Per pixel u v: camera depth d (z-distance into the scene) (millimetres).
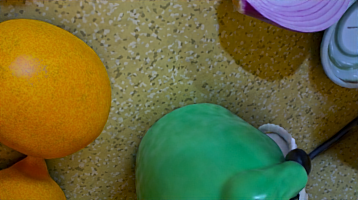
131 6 322
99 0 312
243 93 405
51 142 284
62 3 305
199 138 352
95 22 322
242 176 324
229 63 380
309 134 465
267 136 370
